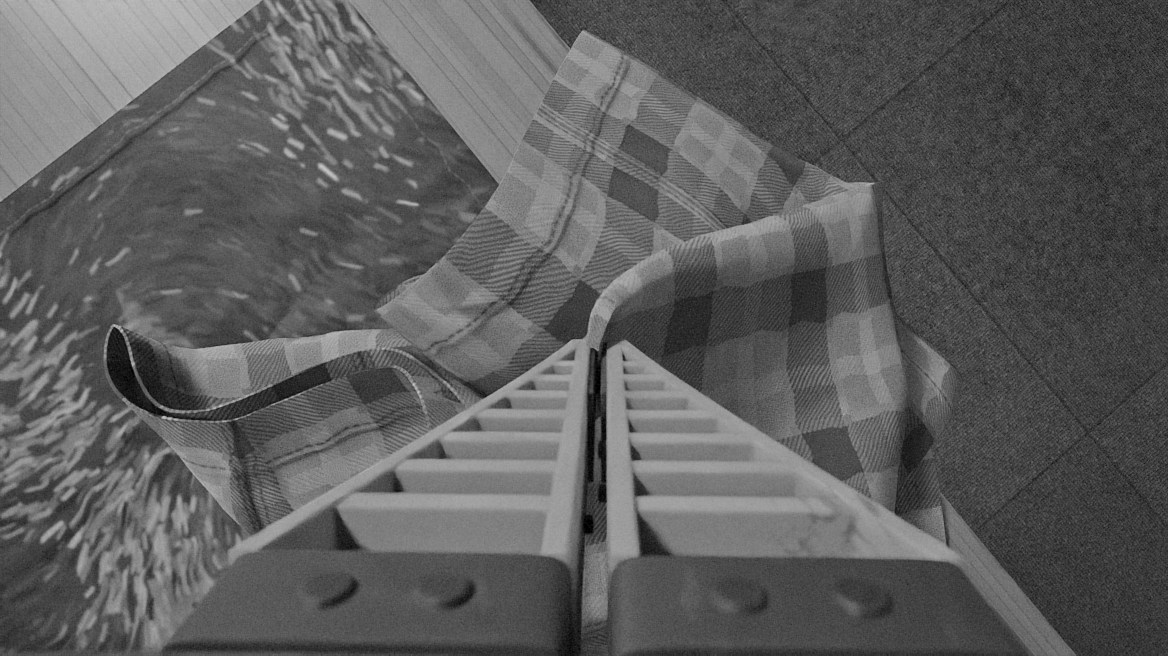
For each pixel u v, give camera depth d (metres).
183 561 0.236
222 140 0.244
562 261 0.180
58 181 0.241
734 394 0.207
